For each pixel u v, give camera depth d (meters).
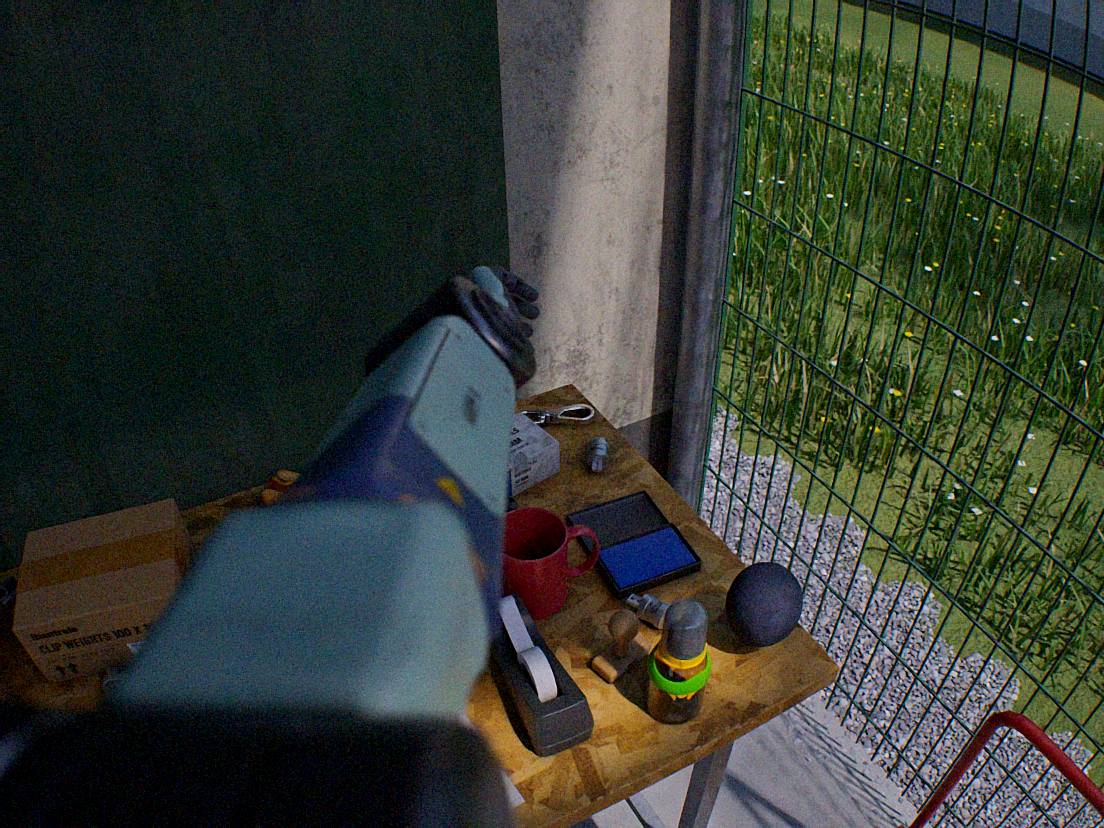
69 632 0.776
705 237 1.381
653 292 1.511
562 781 0.732
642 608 0.867
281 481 1.016
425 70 1.008
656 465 1.791
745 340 2.705
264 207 1.009
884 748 1.526
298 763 0.094
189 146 0.908
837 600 1.841
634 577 0.916
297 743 0.099
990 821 1.342
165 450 1.124
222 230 0.987
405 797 0.087
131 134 0.871
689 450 1.669
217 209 0.969
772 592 0.776
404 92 1.012
